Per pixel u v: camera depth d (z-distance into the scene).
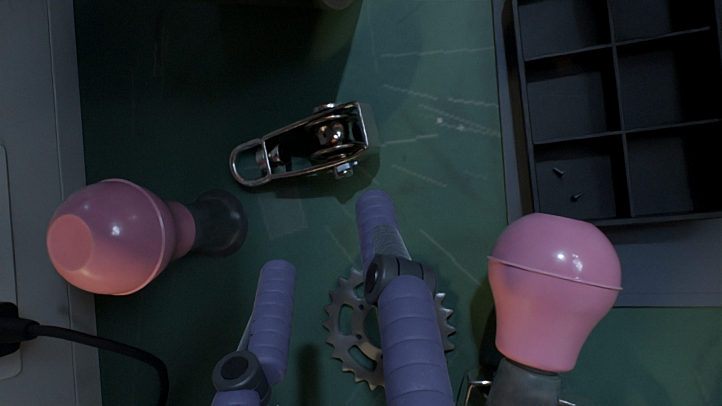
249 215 0.274
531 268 0.172
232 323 0.279
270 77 0.268
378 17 0.250
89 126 0.305
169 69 0.287
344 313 0.259
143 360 0.219
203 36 0.280
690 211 0.204
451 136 0.241
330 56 0.258
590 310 0.170
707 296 0.208
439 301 0.240
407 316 0.108
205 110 0.281
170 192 0.289
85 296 0.299
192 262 0.286
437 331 0.107
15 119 0.260
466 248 0.240
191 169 0.284
